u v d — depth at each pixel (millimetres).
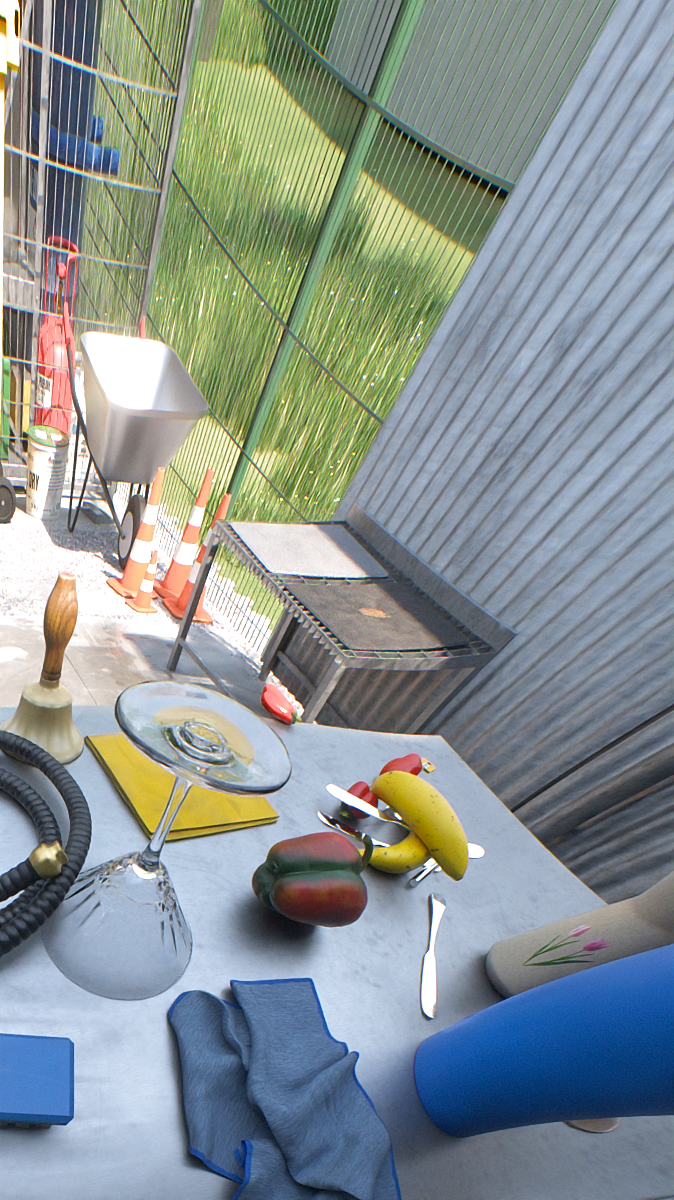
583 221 1247
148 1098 305
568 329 1240
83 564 2595
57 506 2822
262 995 339
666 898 287
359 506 1574
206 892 372
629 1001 205
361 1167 263
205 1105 293
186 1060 302
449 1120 304
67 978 331
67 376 2728
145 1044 318
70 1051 273
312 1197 281
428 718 1440
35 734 393
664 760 1034
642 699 1105
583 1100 228
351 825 437
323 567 1419
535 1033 237
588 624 1157
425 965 373
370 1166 266
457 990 372
